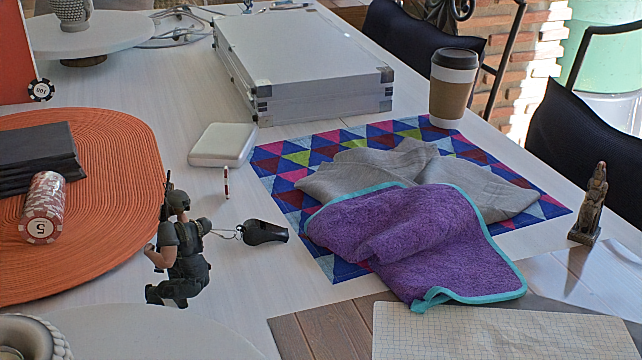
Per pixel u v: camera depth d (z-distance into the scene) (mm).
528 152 798
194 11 1437
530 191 682
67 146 688
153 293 487
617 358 478
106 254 576
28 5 4602
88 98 953
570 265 584
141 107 922
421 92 985
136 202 659
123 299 538
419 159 702
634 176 689
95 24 1105
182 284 474
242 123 830
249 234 602
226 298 540
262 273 572
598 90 2231
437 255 584
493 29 1926
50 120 848
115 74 1050
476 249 593
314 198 688
